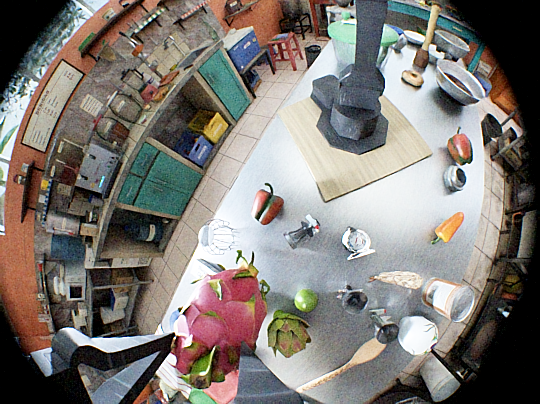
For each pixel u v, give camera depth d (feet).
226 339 0.245
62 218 2.436
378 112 0.862
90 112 2.681
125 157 3.268
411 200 0.911
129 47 2.444
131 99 3.473
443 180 0.795
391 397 1.259
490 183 1.650
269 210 1.146
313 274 1.103
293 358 0.965
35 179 1.801
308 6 4.457
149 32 2.541
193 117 5.930
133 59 2.811
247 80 4.986
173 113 5.122
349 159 1.141
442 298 0.486
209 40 4.229
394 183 0.994
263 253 1.297
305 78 1.563
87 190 3.364
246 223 1.424
